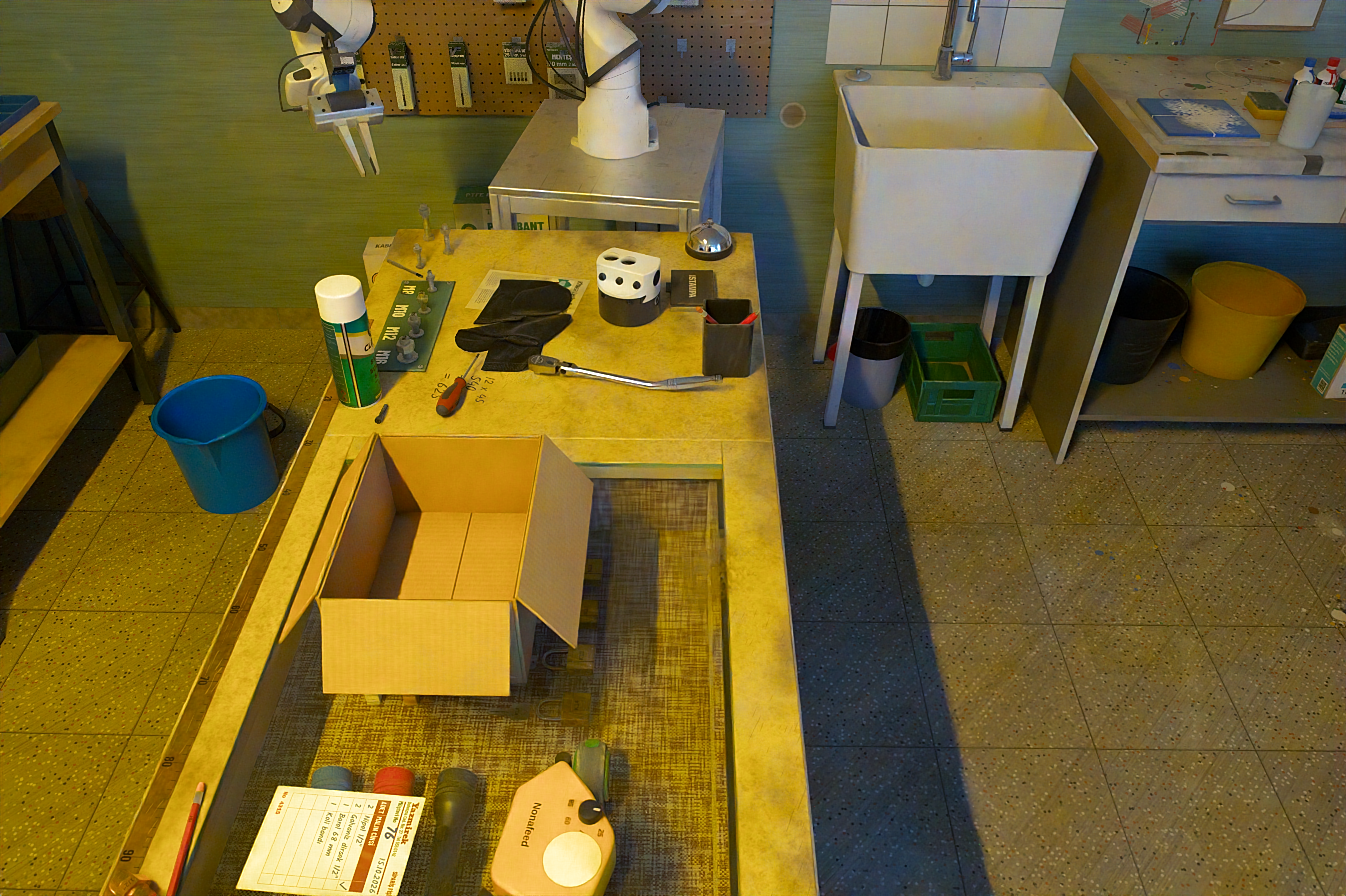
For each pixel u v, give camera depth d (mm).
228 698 1080
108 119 2833
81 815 1971
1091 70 2586
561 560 1113
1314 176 2244
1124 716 2163
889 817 1982
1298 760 2083
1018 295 3110
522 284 1706
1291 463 2800
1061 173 2363
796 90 2761
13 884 1863
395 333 1604
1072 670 2256
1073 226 2680
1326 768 2068
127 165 2921
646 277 1579
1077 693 2209
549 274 1753
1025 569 2489
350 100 1806
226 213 3016
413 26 2640
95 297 2867
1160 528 2602
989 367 2911
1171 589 2441
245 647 1132
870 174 2372
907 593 2427
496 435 1213
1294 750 2102
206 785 1001
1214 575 2477
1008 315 3212
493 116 2818
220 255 3106
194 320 3255
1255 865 1908
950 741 2114
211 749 1032
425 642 1016
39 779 2029
